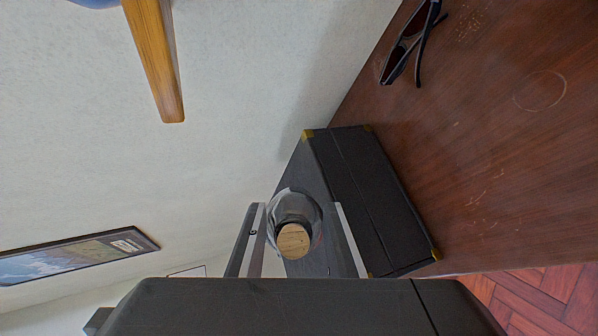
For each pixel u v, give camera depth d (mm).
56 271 1117
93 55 339
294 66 467
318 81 525
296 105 576
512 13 271
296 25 391
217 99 483
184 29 345
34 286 1284
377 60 473
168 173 677
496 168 307
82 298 1783
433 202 400
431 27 331
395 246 380
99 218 798
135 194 727
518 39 269
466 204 349
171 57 176
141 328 53
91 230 864
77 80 364
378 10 412
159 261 1652
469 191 342
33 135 429
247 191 979
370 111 513
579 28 226
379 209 409
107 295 1829
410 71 406
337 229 103
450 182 367
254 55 418
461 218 359
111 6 223
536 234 278
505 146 294
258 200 1123
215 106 499
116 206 759
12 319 1635
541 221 272
